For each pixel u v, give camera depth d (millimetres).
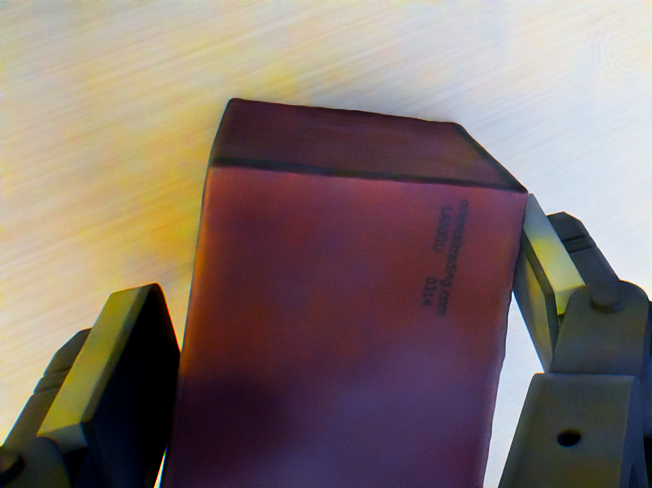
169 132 153
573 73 183
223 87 156
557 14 180
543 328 122
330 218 116
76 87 146
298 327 116
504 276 128
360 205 117
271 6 158
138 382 117
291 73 160
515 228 127
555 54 181
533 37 179
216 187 109
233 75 156
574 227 141
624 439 78
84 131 147
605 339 102
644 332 102
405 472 125
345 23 163
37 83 144
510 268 128
